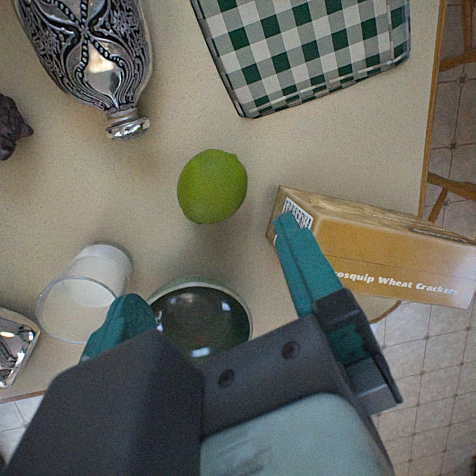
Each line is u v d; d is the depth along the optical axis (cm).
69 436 5.5
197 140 29.5
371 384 8.5
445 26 101.5
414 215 35.6
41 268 31.2
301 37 27.6
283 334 7.9
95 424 5.5
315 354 7.0
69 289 28.1
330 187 33.5
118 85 23.5
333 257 23.7
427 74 31.1
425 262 25.4
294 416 6.0
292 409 6.2
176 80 27.5
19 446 6.0
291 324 8.0
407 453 179.6
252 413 6.7
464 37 86.9
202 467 6.1
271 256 35.2
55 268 31.4
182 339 34.8
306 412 6.0
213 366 8.2
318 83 29.3
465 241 26.9
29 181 28.2
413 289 26.1
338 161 32.7
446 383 164.0
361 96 30.8
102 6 21.4
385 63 29.6
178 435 5.9
